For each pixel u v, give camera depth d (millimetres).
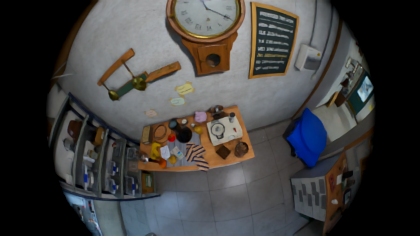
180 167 674
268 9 215
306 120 977
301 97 963
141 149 814
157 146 782
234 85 703
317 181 393
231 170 1329
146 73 469
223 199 1087
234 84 694
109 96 460
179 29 260
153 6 172
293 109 1232
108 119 713
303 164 1019
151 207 1035
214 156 685
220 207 1015
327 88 743
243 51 471
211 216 937
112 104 574
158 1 158
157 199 1147
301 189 620
